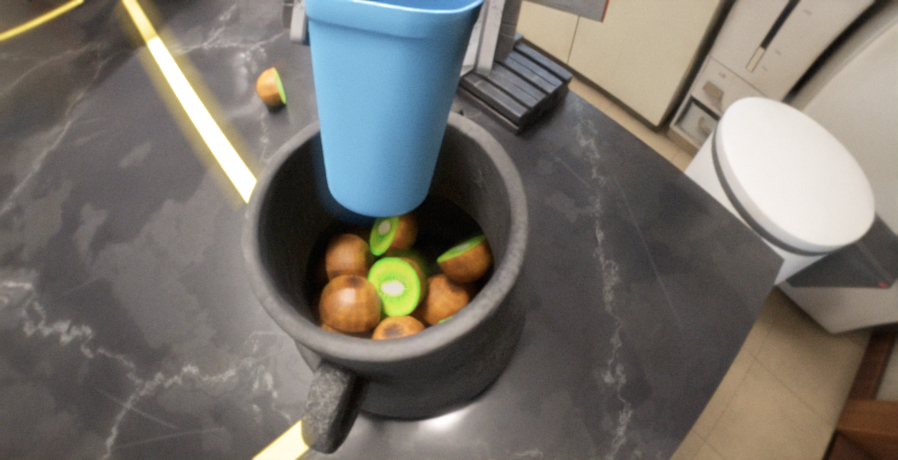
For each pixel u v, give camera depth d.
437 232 0.465
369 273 0.396
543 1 0.452
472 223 0.436
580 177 0.525
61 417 0.377
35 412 0.380
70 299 0.454
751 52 1.023
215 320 0.444
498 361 0.330
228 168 0.553
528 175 0.529
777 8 0.885
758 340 1.108
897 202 0.728
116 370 0.408
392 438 0.380
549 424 0.380
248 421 0.386
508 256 0.234
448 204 0.432
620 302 0.441
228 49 0.694
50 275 0.473
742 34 1.013
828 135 0.660
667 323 0.424
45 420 0.376
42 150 0.603
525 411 0.389
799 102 0.906
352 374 0.254
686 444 0.978
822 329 1.103
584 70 1.550
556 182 0.523
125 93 0.660
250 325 0.441
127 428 0.374
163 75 0.675
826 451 0.927
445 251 0.464
